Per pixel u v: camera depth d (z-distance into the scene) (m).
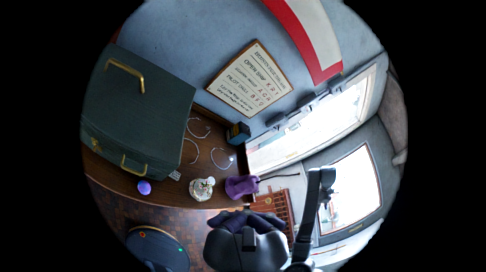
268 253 0.073
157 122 0.144
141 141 0.111
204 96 0.426
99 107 0.054
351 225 0.518
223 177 0.414
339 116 1.108
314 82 0.334
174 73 0.313
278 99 0.480
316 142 1.186
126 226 0.301
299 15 0.145
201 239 0.814
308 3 0.102
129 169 0.103
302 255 0.173
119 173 0.140
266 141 2.731
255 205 1.402
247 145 0.786
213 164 0.410
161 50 0.227
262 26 0.231
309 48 0.228
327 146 1.162
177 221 0.775
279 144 1.626
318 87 0.443
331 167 0.366
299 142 1.422
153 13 0.098
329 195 0.377
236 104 0.475
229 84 0.390
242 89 0.417
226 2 0.152
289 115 0.561
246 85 0.404
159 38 0.189
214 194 0.345
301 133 1.443
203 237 0.847
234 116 0.549
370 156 0.692
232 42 0.271
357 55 0.247
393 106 0.301
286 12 0.144
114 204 0.326
